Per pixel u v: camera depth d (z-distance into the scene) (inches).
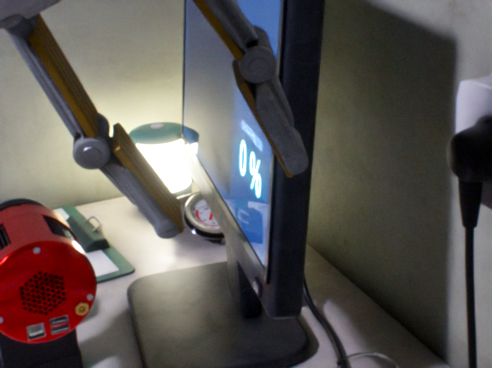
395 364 28.81
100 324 33.09
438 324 29.32
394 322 31.78
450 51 25.69
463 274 27.30
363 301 33.34
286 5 22.19
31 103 42.55
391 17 28.40
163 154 41.06
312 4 22.13
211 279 34.79
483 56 24.29
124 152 16.12
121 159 16.11
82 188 44.78
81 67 42.94
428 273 29.26
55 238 25.26
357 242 33.85
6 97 42.04
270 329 30.93
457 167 21.87
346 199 34.04
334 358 29.85
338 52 32.33
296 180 23.58
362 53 30.64
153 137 40.84
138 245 39.43
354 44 31.06
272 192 23.72
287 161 16.59
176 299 33.45
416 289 30.23
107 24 42.80
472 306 23.26
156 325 31.75
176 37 44.29
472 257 22.81
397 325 31.58
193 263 37.33
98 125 16.22
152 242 39.62
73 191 44.65
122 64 43.65
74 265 25.40
